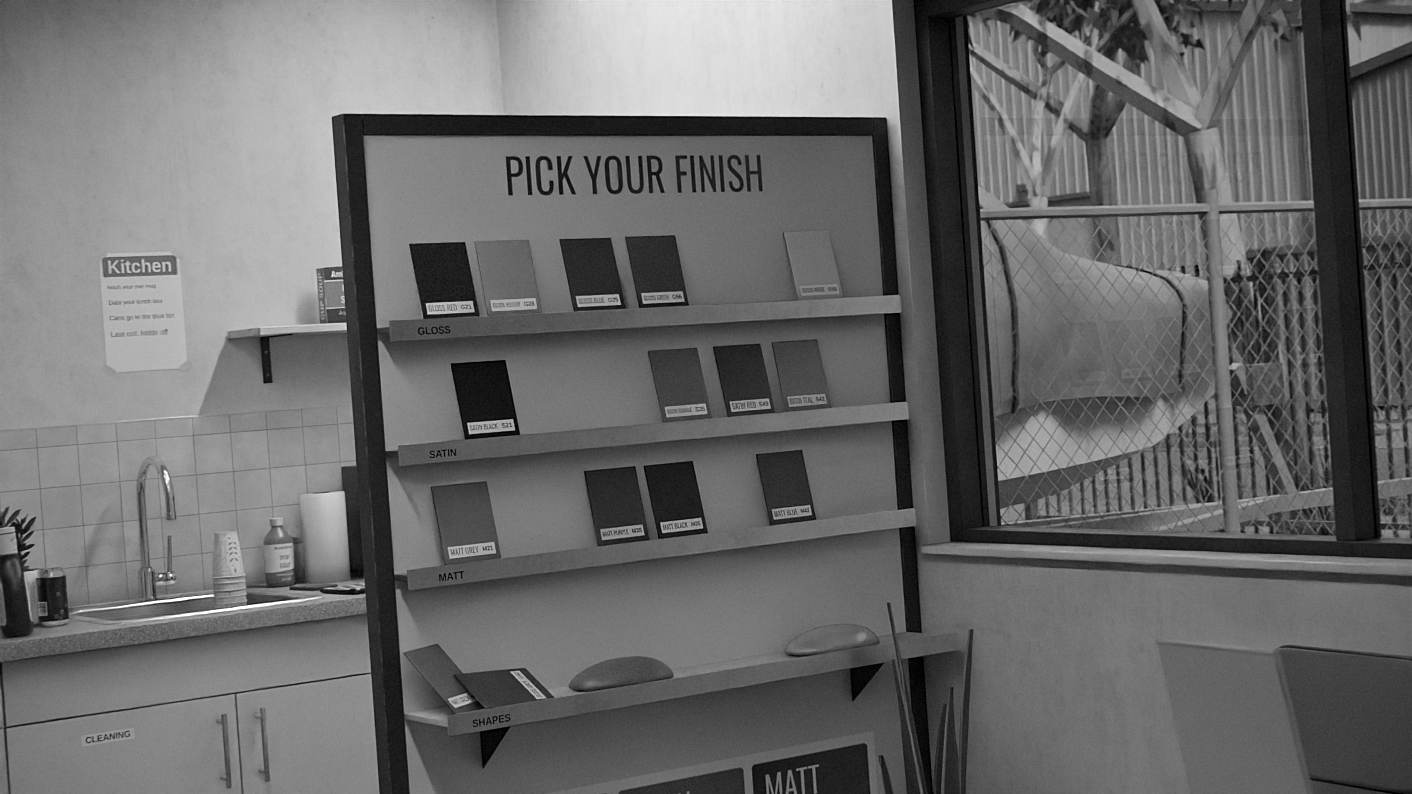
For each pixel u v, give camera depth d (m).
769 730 4.684
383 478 4.192
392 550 4.199
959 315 4.894
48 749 4.910
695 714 4.580
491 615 4.320
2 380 5.459
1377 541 3.989
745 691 4.652
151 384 5.670
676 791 4.547
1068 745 4.564
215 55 5.794
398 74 6.089
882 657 4.637
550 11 6.033
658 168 4.569
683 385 4.561
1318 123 4.027
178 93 5.734
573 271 4.425
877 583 4.858
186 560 5.700
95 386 5.588
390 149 4.228
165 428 5.679
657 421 4.549
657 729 4.527
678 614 4.564
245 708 5.170
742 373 4.650
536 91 6.119
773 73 5.236
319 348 5.933
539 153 4.412
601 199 4.490
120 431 5.613
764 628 4.684
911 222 4.884
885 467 4.881
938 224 4.882
